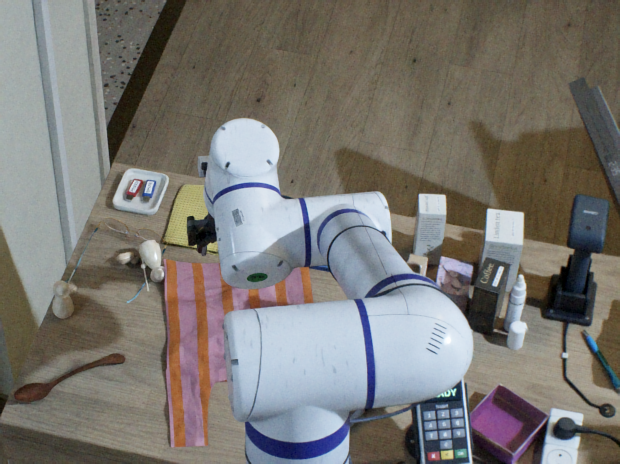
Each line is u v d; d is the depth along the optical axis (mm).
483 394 2461
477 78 4338
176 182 2807
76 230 3776
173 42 4483
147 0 4621
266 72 4380
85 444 2435
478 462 2367
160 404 2474
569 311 2555
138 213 2755
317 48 4444
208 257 2682
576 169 4081
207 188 2268
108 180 2817
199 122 4248
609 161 3099
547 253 2660
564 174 4070
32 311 3548
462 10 4547
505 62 4383
